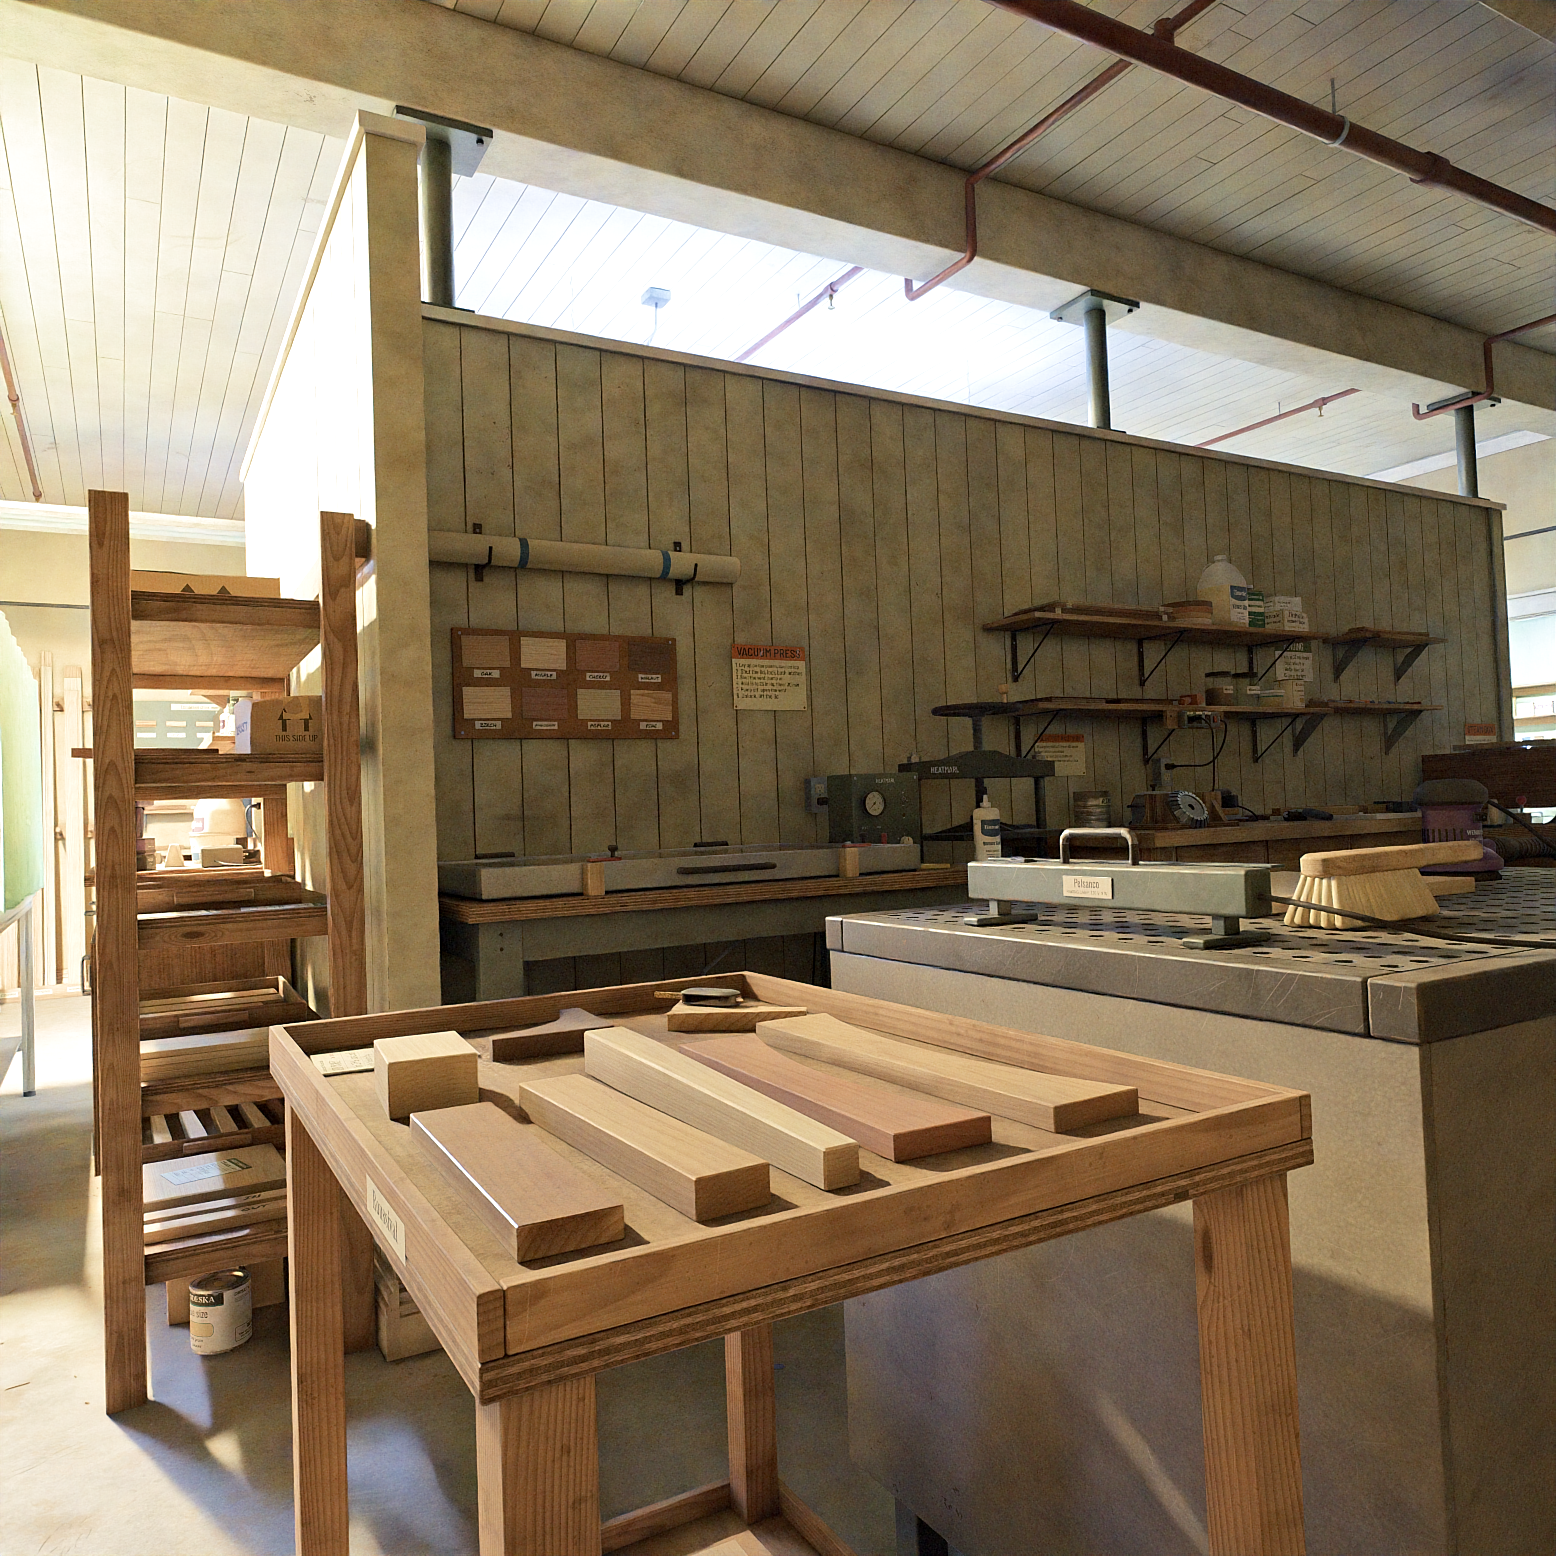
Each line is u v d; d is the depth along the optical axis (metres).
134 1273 2.014
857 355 5.561
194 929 2.118
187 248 4.308
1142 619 4.022
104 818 2.022
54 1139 3.823
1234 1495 0.758
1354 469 7.854
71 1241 2.850
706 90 3.473
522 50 3.186
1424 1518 0.834
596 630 3.294
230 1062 2.177
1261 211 4.332
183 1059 2.136
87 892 7.679
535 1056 1.123
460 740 3.086
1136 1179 0.683
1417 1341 0.836
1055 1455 1.167
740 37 3.252
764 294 4.870
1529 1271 0.887
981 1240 0.624
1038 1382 1.186
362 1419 1.940
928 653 3.887
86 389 5.628
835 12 3.164
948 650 3.930
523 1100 0.894
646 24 3.183
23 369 5.361
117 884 2.027
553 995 1.321
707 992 1.269
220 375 5.516
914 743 3.840
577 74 3.265
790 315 5.085
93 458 6.655
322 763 2.241
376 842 2.280
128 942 2.032
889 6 3.149
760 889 2.579
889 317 5.143
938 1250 0.609
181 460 6.747
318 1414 1.137
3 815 2.946
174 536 6.411
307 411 2.988
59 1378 2.128
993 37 3.291
